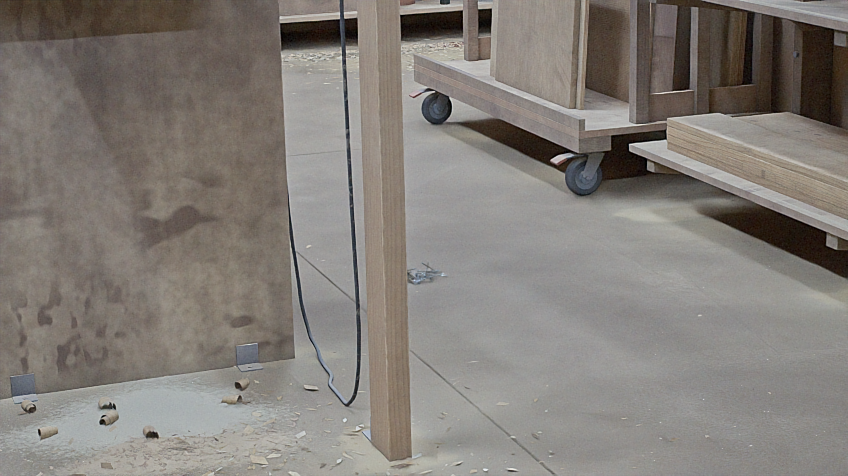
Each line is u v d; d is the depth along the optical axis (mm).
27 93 2813
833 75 4110
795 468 2550
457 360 3063
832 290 3427
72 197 2881
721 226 3936
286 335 3079
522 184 4396
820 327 3199
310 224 4043
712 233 3878
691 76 4256
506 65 4786
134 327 2974
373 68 2468
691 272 3576
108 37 2838
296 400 2882
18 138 2825
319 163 4698
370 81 2488
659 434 2694
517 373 2988
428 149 4846
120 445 2699
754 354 3058
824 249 3725
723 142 3759
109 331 2960
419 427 2748
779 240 3807
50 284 2903
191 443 2699
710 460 2587
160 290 2975
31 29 2791
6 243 2860
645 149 4020
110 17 2831
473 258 3720
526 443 2671
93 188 2890
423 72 5133
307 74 6164
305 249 3825
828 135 3851
